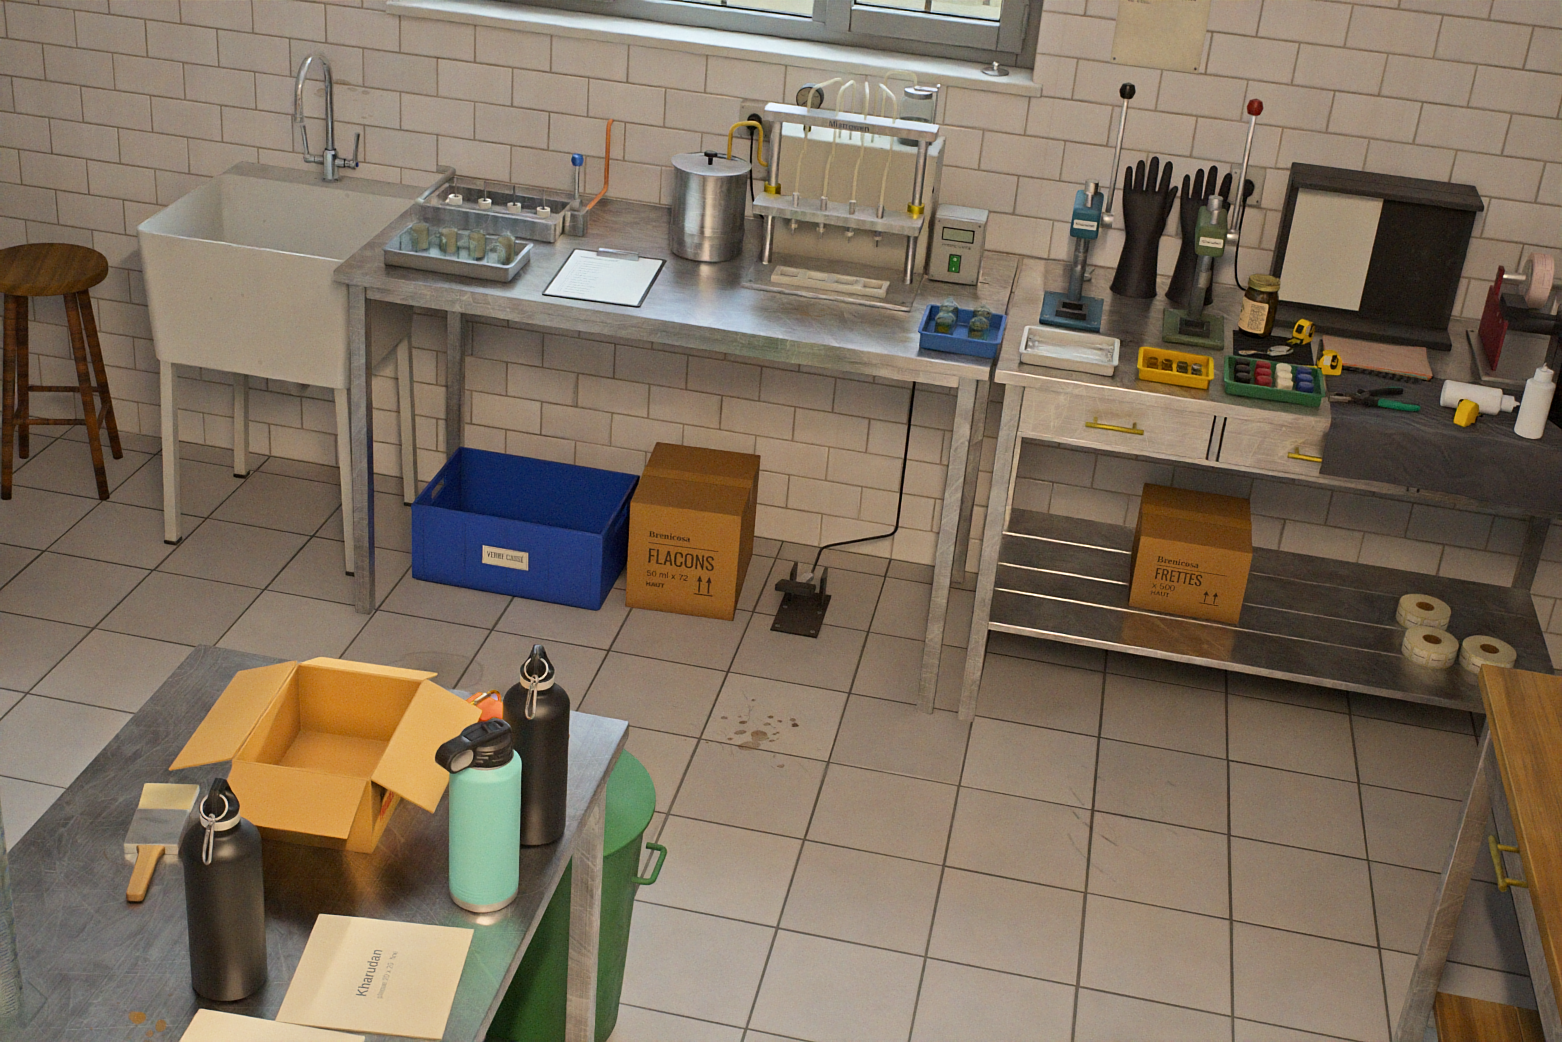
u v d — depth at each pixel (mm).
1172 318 4496
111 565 4935
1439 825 4367
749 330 4267
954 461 4316
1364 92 4515
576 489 5174
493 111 4967
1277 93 4555
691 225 4589
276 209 5071
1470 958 3957
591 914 3033
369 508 4690
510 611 4884
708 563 4857
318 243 5084
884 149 4536
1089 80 4630
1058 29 4594
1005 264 4779
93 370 5546
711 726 4495
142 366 5507
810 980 3744
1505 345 4518
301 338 4685
